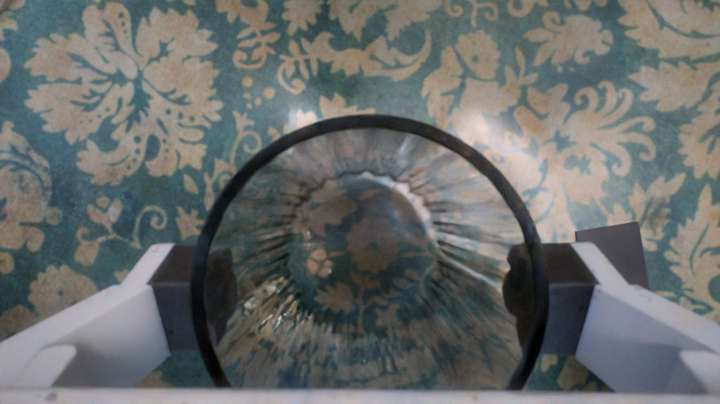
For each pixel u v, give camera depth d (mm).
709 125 178
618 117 179
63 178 185
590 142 179
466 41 182
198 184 184
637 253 177
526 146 180
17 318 185
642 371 77
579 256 90
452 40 182
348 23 183
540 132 180
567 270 86
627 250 177
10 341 71
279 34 184
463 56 182
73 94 186
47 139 186
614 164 179
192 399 52
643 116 179
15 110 186
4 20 187
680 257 178
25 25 187
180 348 93
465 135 181
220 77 184
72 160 185
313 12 184
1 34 187
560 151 180
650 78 179
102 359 79
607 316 81
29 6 187
